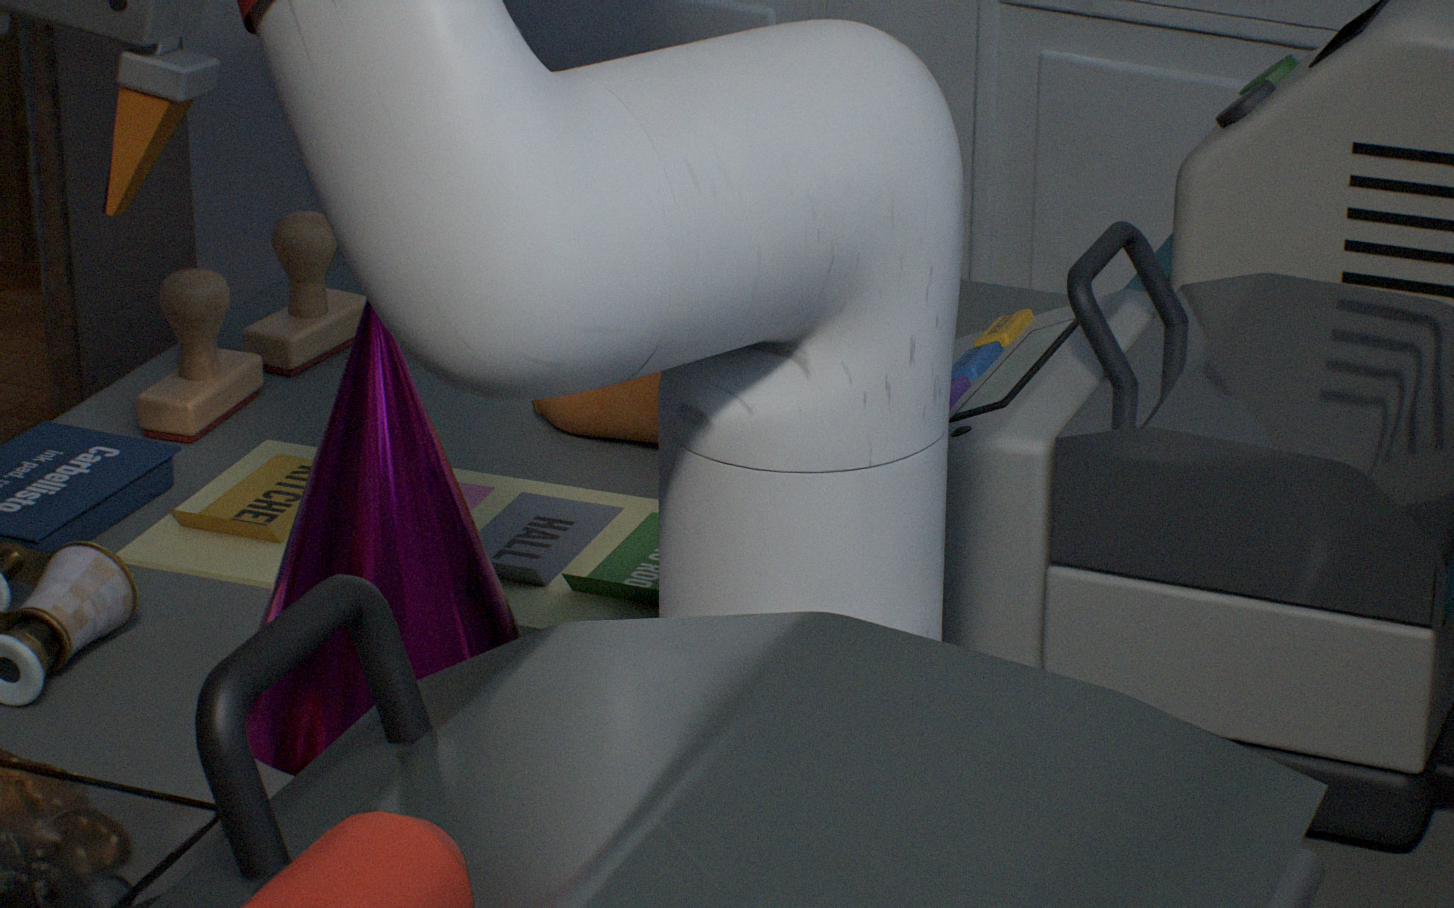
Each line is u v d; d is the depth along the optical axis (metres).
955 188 0.841
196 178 1.999
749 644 0.630
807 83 0.811
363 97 0.759
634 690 0.620
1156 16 1.631
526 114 0.756
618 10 1.799
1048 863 0.562
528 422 1.369
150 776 1.077
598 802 0.572
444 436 1.354
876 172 0.815
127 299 3.005
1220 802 0.595
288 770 1.079
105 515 1.259
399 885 0.465
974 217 1.725
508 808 0.578
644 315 0.777
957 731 0.600
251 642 0.586
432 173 0.754
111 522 1.264
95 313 3.015
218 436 1.353
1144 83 1.648
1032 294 1.520
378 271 0.775
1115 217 1.683
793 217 0.798
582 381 0.786
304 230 1.409
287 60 0.777
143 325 3.014
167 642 1.171
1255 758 0.612
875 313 0.831
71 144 2.952
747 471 0.845
